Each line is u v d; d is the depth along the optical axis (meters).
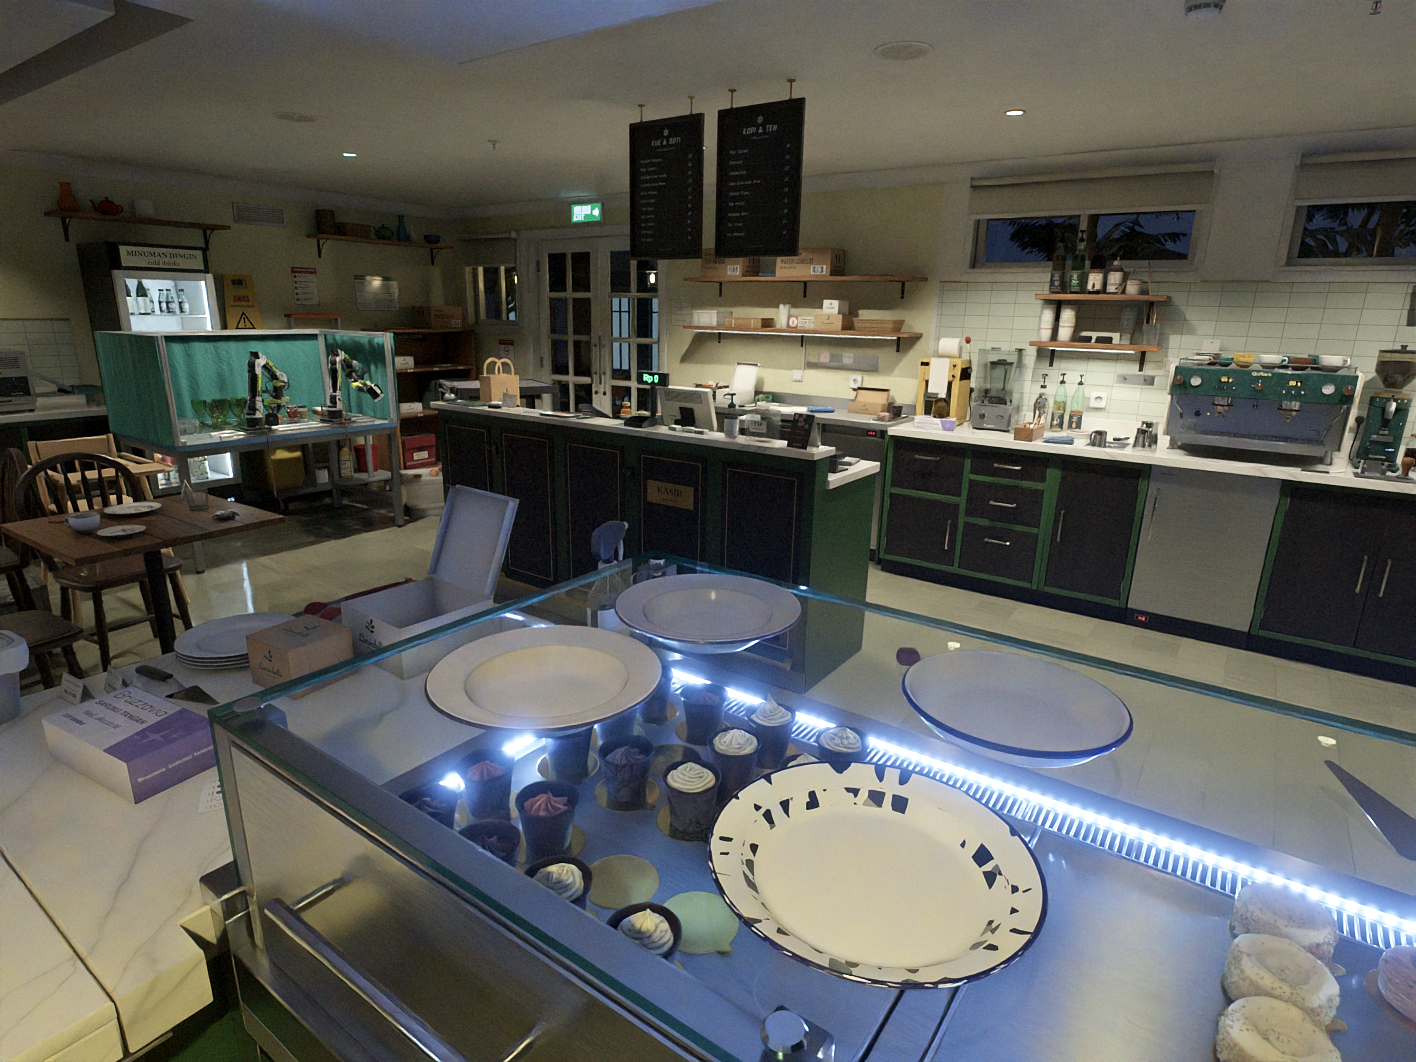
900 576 4.856
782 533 3.197
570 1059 0.531
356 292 6.788
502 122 3.865
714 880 0.536
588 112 3.635
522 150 4.549
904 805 0.648
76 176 5.099
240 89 3.341
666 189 3.505
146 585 3.629
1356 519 3.478
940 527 4.617
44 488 3.893
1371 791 0.680
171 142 4.485
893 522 4.785
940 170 4.735
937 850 0.607
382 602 1.550
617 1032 0.493
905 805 0.648
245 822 0.793
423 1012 0.648
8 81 2.751
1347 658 3.645
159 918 0.842
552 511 3.976
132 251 4.938
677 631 0.997
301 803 0.701
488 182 5.749
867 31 2.513
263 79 3.185
